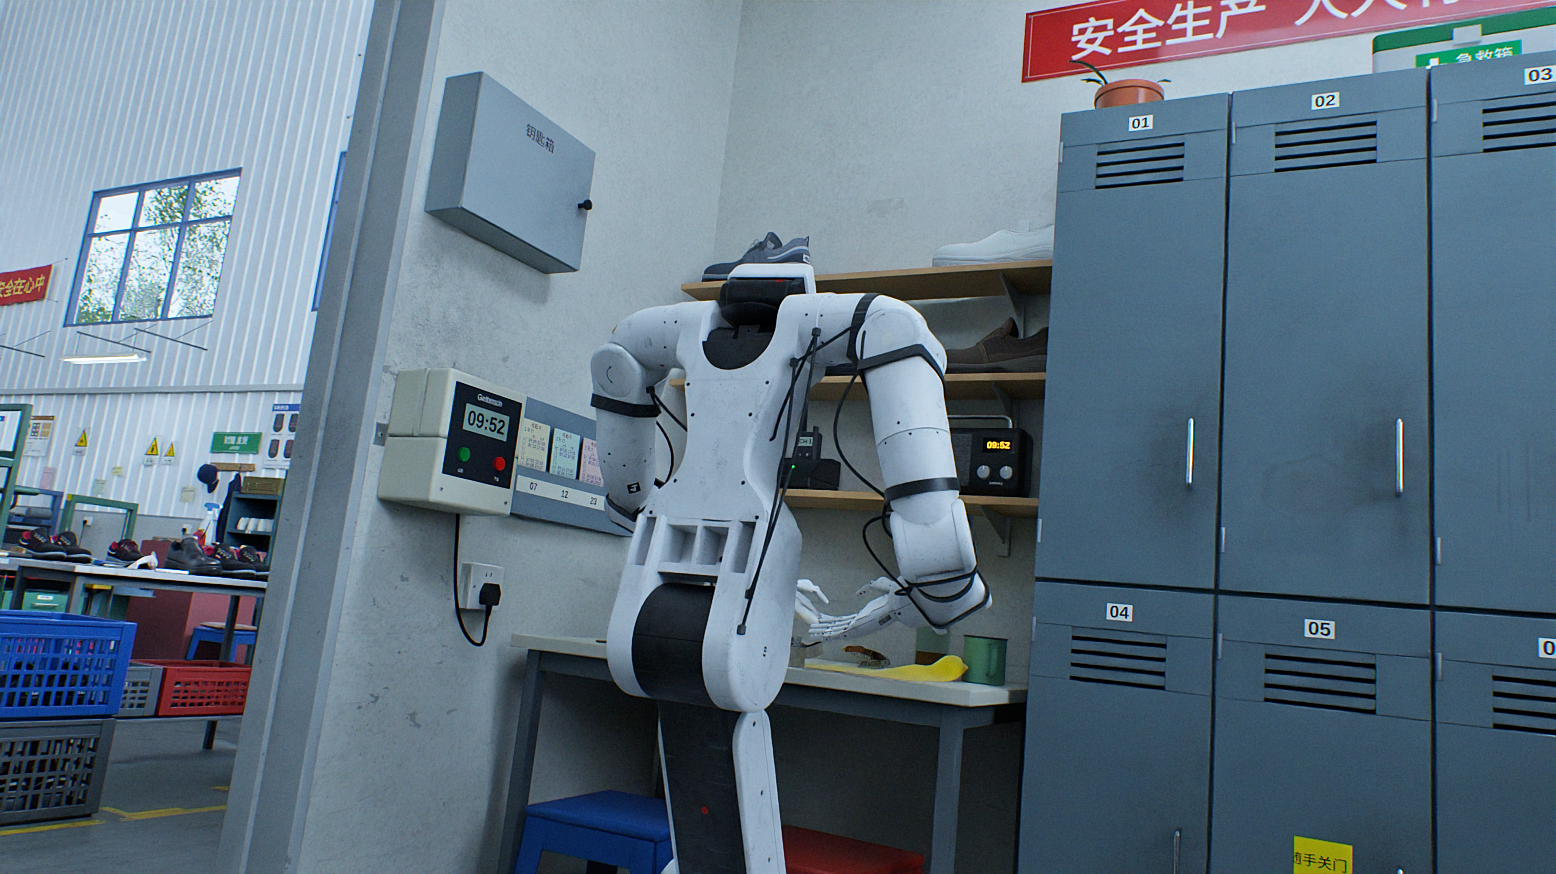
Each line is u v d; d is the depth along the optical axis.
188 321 10.630
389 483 1.793
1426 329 1.623
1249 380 1.724
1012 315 2.376
